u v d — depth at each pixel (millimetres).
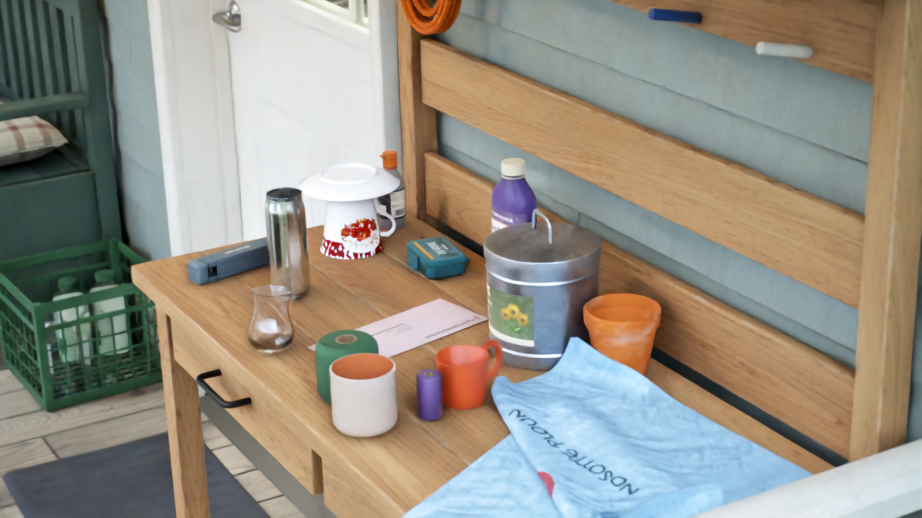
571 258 2164
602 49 2302
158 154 4087
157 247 4235
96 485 3714
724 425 2055
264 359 2273
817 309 2015
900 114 1747
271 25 3621
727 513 1721
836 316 1987
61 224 4343
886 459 1818
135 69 4096
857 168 1912
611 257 2318
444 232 2839
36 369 4294
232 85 3895
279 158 3737
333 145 3463
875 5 1768
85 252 4345
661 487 1887
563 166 2379
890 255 1803
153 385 4196
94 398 4118
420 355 2271
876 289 1833
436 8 2531
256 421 2358
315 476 2213
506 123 2495
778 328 2098
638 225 2313
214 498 3644
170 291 2508
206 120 3905
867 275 1841
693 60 2132
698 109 2152
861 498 1763
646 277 2252
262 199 3892
